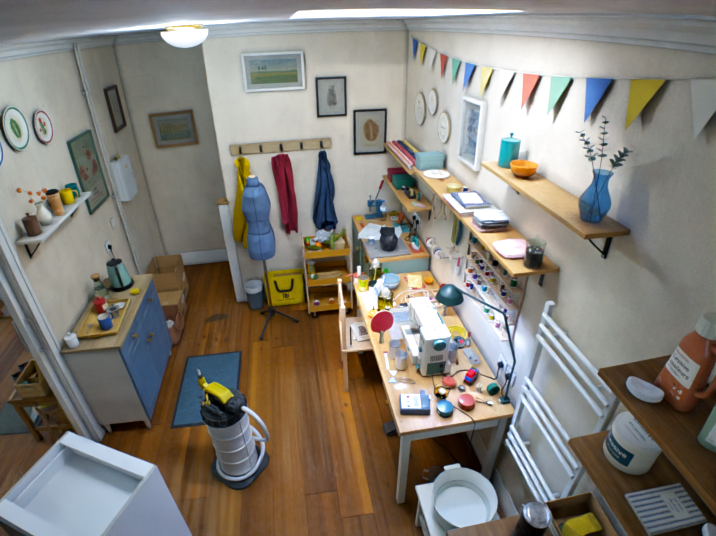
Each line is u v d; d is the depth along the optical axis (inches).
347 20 125.03
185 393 130.86
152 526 75.18
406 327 106.50
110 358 103.27
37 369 101.46
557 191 63.65
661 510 41.95
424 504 83.98
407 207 126.98
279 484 104.23
